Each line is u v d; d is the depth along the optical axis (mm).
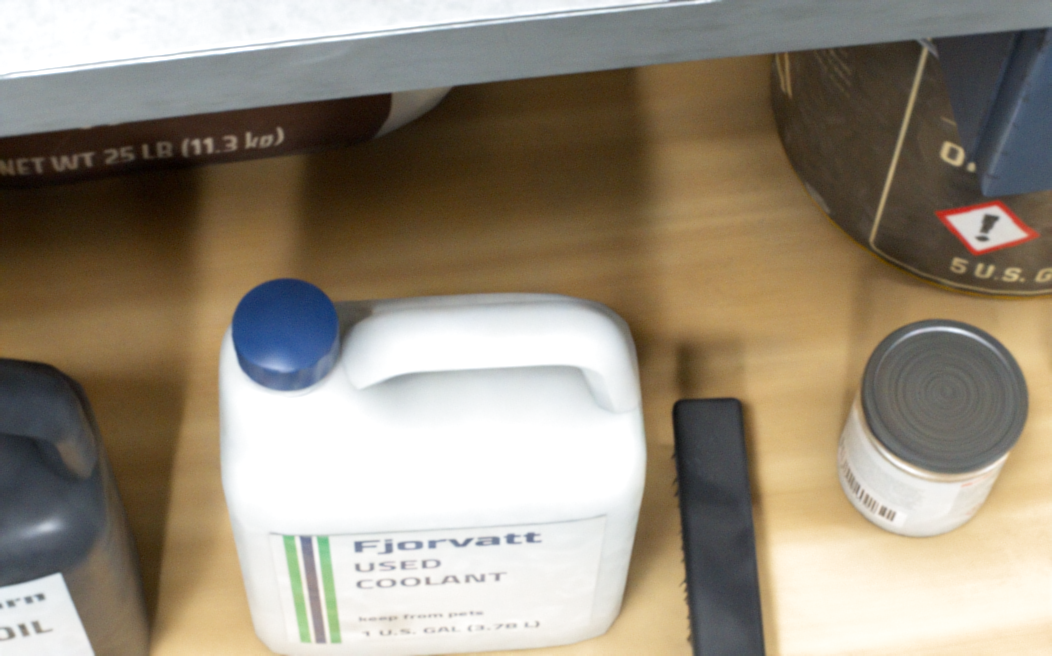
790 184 1400
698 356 1350
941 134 1227
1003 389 1241
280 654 1267
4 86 606
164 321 1349
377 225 1379
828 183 1355
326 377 1042
